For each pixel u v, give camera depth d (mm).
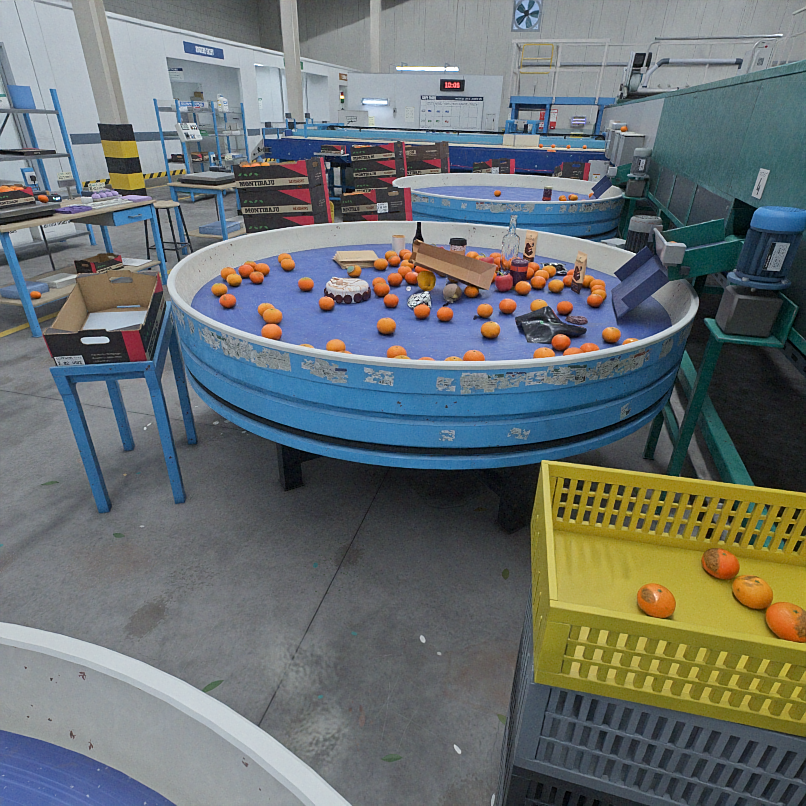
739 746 781
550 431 1567
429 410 1475
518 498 2120
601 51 18755
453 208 4254
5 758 654
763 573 986
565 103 10578
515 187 5870
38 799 618
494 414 1493
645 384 1726
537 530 951
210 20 18347
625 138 4875
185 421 2636
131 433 2637
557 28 18771
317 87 18233
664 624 692
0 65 7877
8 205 3682
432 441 1522
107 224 4398
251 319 2004
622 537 1048
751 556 1015
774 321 1537
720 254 1856
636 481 985
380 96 12656
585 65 19039
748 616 900
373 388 1457
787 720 726
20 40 8010
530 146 7834
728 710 738
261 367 1559
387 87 12534
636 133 5428
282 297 2248
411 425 1500
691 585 955
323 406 1546
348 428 1539
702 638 688
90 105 9323
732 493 961
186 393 2570
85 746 659
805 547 985
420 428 1503
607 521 1037
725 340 1559
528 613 1093
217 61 12403
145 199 4695
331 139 8303
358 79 12612
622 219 5077
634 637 713
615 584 951
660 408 1899
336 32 20503
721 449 1898
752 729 756
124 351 1930
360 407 1497
